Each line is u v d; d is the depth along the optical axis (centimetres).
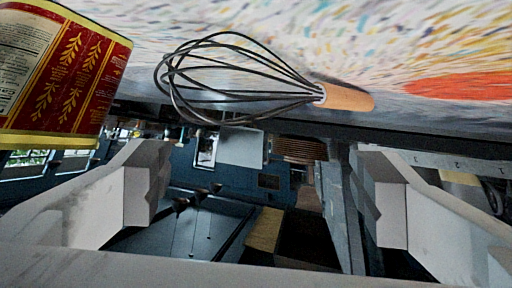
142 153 7.4
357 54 16.6
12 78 12.4
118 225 6.6
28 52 13.1
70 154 710.1
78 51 15.7
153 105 292.2
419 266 481.7
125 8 14.5
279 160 865.8
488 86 19.4
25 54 13.0
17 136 12.3
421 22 11.7
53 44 14.3
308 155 79.5
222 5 12.7
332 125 71.8
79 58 15.7
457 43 13.3
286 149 81.6
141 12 14.8
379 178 6.3
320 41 15.4
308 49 16.9
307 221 418.0
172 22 15.6
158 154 7.4
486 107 25.9
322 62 19.1
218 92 12.1
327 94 20.1
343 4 11.1
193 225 586.8
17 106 12.4
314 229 407.4
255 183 864.5
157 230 531.4
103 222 6.3
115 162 7.0
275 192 835.9
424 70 17.8
